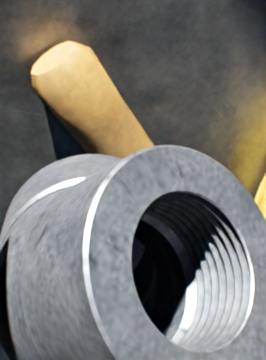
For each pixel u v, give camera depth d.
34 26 0.307
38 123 0.337
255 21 0.348
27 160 0.348
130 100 0.349
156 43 0.335
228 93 0.369
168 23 0.331
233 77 0.364
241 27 0.347
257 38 0.355
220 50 0.351
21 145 0.341
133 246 0.411
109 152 0.333
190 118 0.370
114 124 0.324
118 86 0.341
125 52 0.331
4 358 0.428
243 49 0.356
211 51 0.349
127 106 0.335
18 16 0.302
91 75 0.307
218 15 0.338
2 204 0.358
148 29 0.329
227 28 0.345
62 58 0.301
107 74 0.335
